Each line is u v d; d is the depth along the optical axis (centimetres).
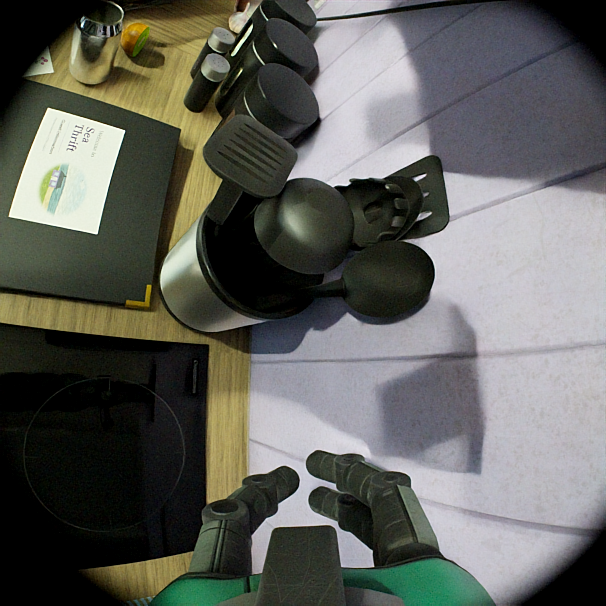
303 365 34.6
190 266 27.1
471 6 22.6
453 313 21.7
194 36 46.6
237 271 43.6
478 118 21.8
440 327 22.4
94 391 29.7
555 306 16.3
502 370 18.3
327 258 21.5
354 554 24.2
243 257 39.5
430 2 25.0
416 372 23.4
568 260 16.0
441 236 23.4
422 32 27.5
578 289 15.4
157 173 36.6
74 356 28.9
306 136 42.4
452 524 18.4
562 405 15.0
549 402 15.6
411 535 7.6
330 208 20.8
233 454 39.6
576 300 15.4
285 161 21.8
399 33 30.3
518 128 19.1
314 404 32.1
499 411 17.9
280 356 38.4
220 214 21.7
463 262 21.7
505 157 19.8
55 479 24.5
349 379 28.8
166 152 37.5
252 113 34.7
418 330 23.9
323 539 5.1
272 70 33.8
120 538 27.1
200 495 34.9
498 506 16.4
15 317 25.5
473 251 21.2
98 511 26.5
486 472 17.6
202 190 43.9
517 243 18.7
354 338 29.1
